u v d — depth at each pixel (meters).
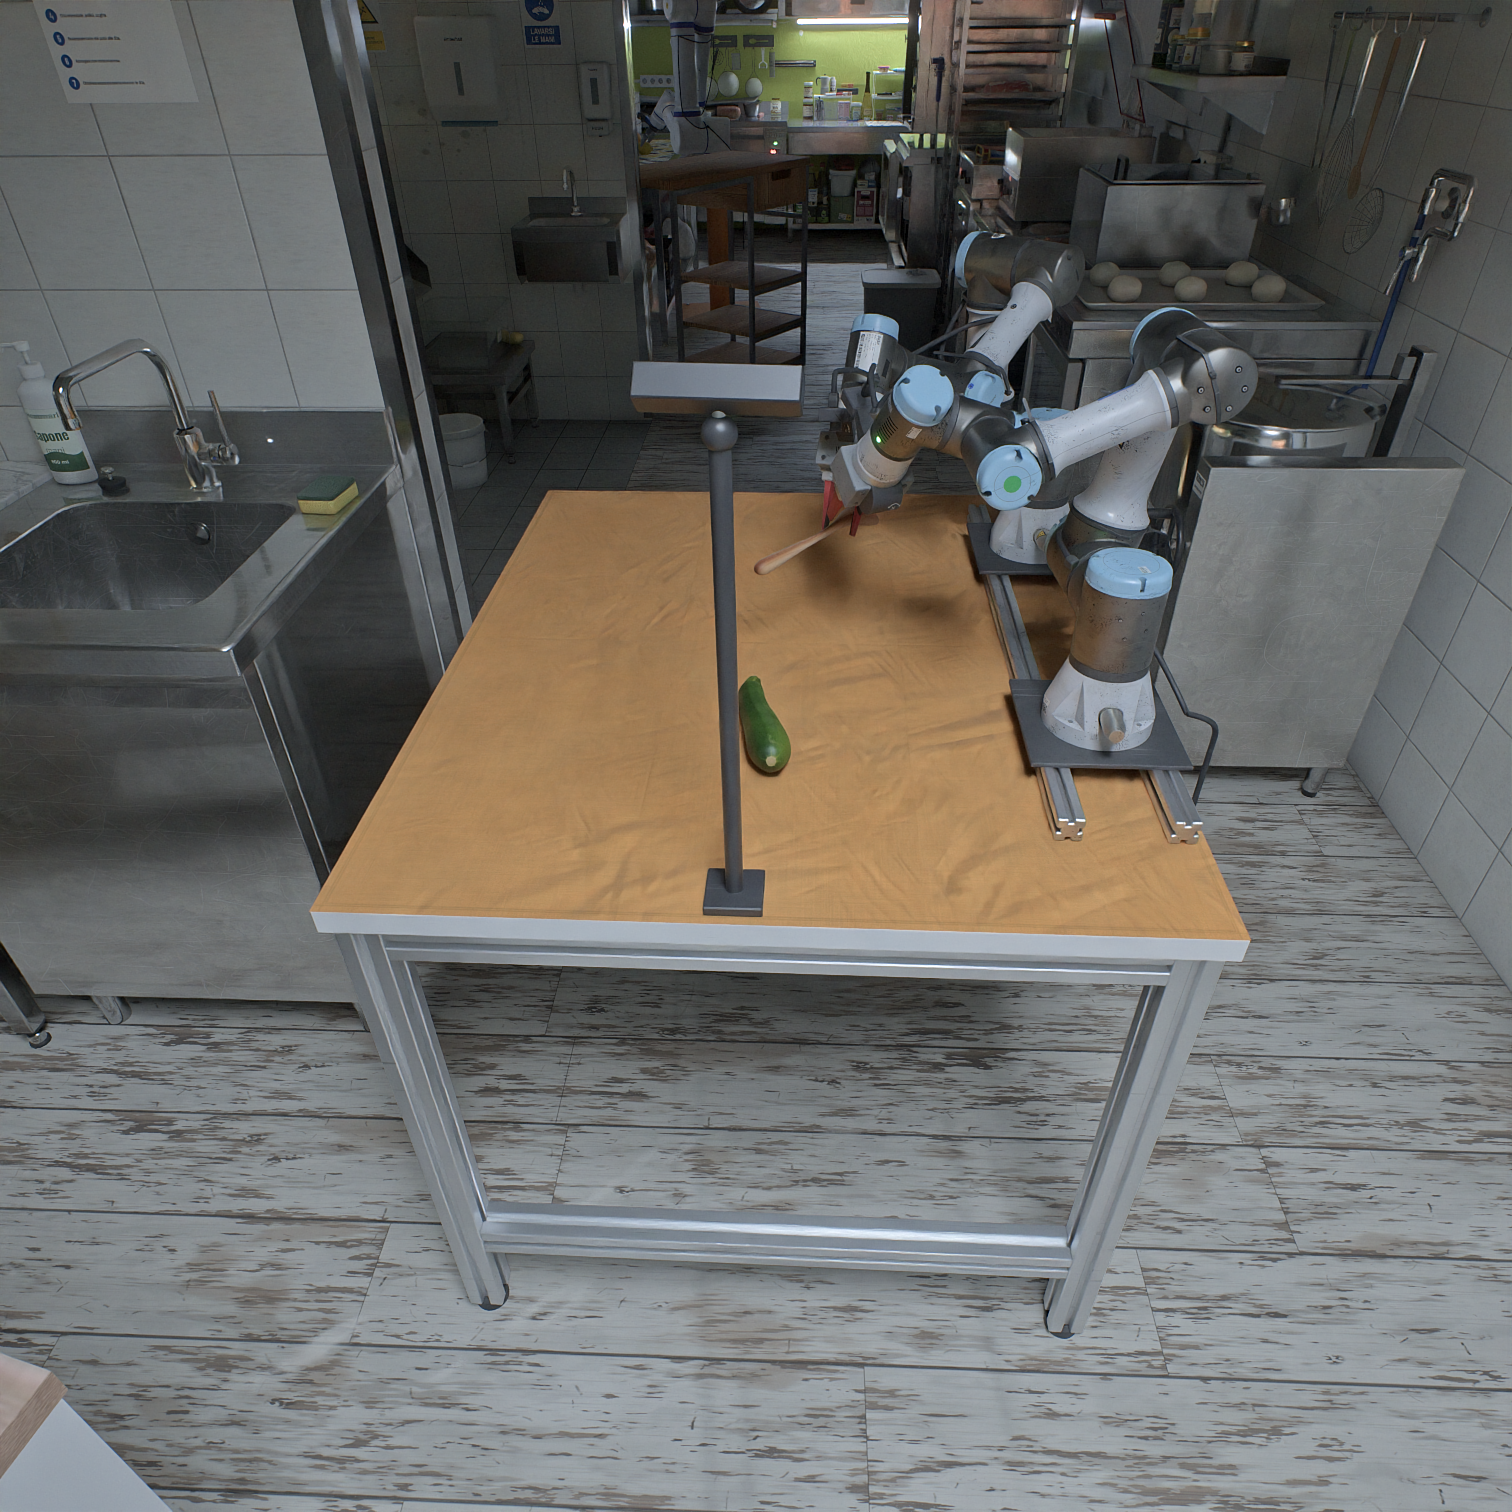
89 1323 1.541
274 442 1.897
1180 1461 1.383
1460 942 2.136
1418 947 2.125
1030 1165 1.736
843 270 7.540
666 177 4.424
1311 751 2.428
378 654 1.859
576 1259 1.613
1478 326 2.159
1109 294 2.669
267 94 1.585
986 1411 1.434
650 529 1.773
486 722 1.300
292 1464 1.389
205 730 1.474
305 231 1.699
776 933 1.015
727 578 0.819
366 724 1.813
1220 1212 1.666
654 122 6.068
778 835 1.118
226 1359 1.498
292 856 1.617
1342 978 2.060
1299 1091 1.848
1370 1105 1.824
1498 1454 1.386
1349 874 2.304
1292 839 2.402
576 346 4.679
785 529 1.767
